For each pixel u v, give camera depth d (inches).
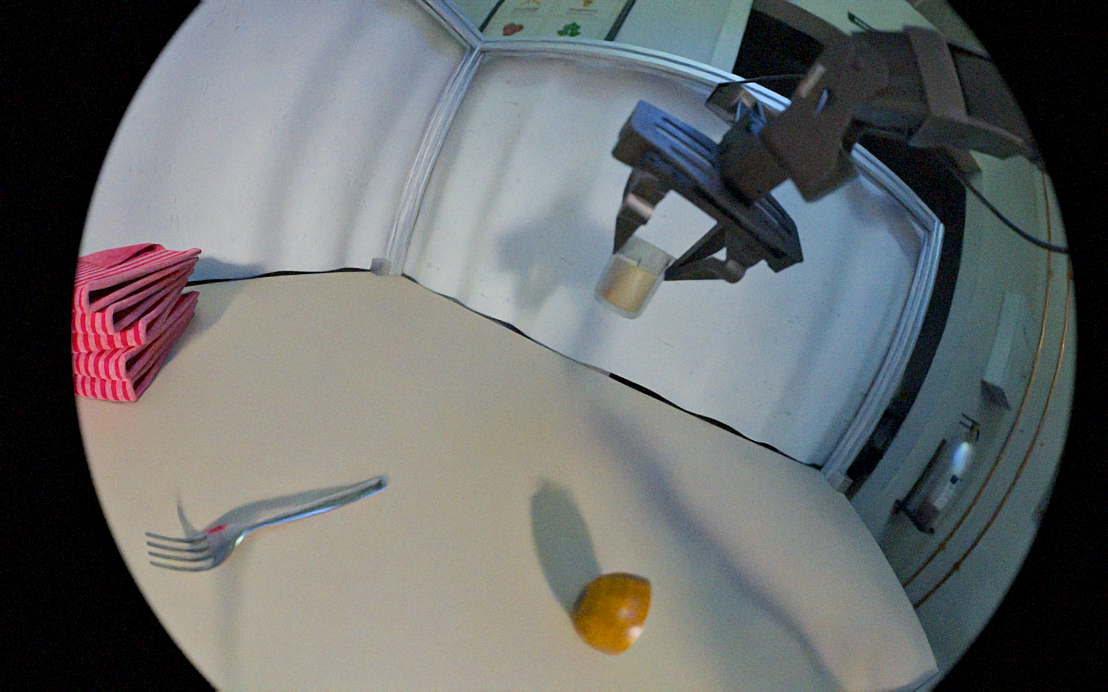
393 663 2.52
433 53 16.41
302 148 11.99
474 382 14.29
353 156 16.24
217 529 2.09
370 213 21.48
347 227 19.66
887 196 12.92
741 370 20.82
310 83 9.05
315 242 16.82
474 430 10.96
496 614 4.69
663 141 4.95
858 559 8.18
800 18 15.82
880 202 13.93
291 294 13.12
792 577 7.36
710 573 7.48
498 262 23.79
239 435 4.66
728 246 7.34
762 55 52.31
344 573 3.82
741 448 18.38
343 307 15.07
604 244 20.83
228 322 7.70
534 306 23.59
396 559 4.93
